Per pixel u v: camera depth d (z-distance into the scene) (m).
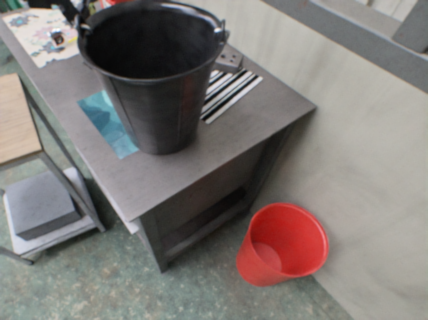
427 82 0.556
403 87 0.596
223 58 0.854
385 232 0.849
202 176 0.656
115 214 1.540
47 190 1.326
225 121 0.755
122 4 0.559
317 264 0.979
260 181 1.187
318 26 0.676
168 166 0.670
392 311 1.022
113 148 0.698
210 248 1.443
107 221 1.517
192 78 0.471
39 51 0.915
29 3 0.660
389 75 0.606
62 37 0.903
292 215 1.129
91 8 1.000
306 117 0.861
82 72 0.860
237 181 1.133
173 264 1.395
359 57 0.637
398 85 0.602
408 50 0.554
